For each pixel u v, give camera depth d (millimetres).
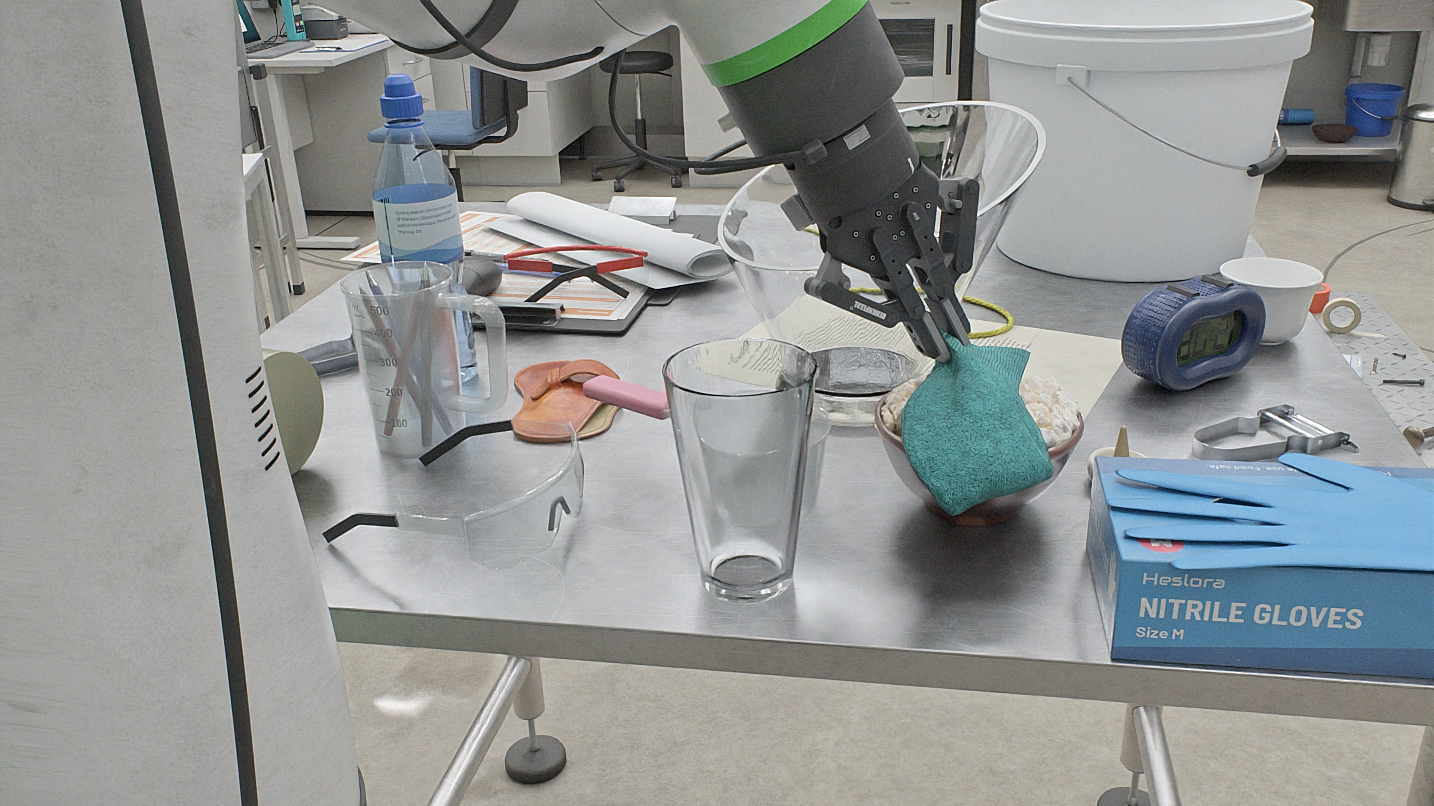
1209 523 685
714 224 1509
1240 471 740
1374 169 5375
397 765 2016
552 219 1450
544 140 5478
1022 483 740
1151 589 659
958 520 821
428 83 5309
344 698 394
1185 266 1255
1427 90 5396
